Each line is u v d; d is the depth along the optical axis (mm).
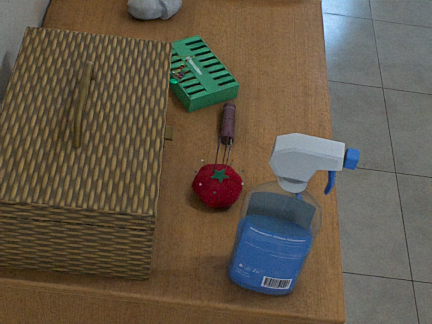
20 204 764
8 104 855
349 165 710
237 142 1046
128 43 958
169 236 919
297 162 716
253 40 1212
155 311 908
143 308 904
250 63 1170
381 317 2017
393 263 2149
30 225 792
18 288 887
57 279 857
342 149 709
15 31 1023
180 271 886
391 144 2492
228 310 865
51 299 902
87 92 834
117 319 930
